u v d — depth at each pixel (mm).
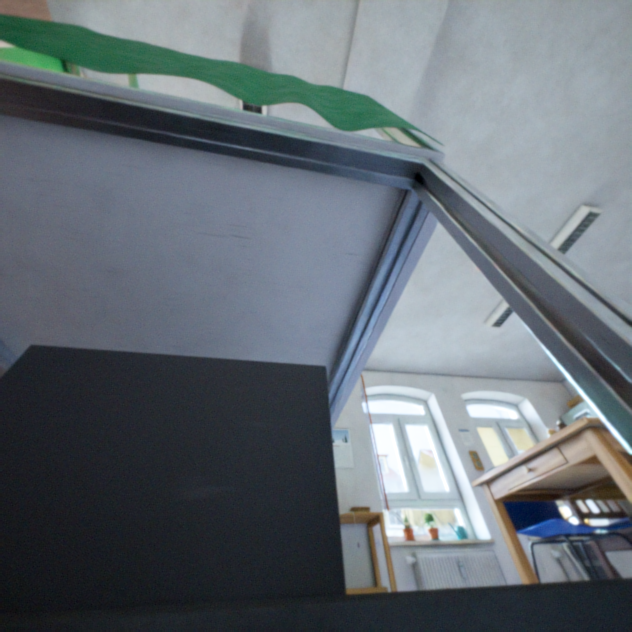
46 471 185
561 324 229
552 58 1832
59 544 161
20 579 149
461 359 4092
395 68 1678
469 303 3321
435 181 423
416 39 1595
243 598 159
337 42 1734
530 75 1887
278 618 64
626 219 2657
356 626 65
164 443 210
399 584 2473
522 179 2357
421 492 3248
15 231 564
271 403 249
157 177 507
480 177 2330
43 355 243
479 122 2060
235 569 167
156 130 422
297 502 197
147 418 220
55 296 680
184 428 220
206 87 1853
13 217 545
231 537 177
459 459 3400
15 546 158
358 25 1577
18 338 773
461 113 2017
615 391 183
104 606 148
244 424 231
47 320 732
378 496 2957
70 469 188
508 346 3929
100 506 177
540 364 4275
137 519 175
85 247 595
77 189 515
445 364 4160
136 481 190
